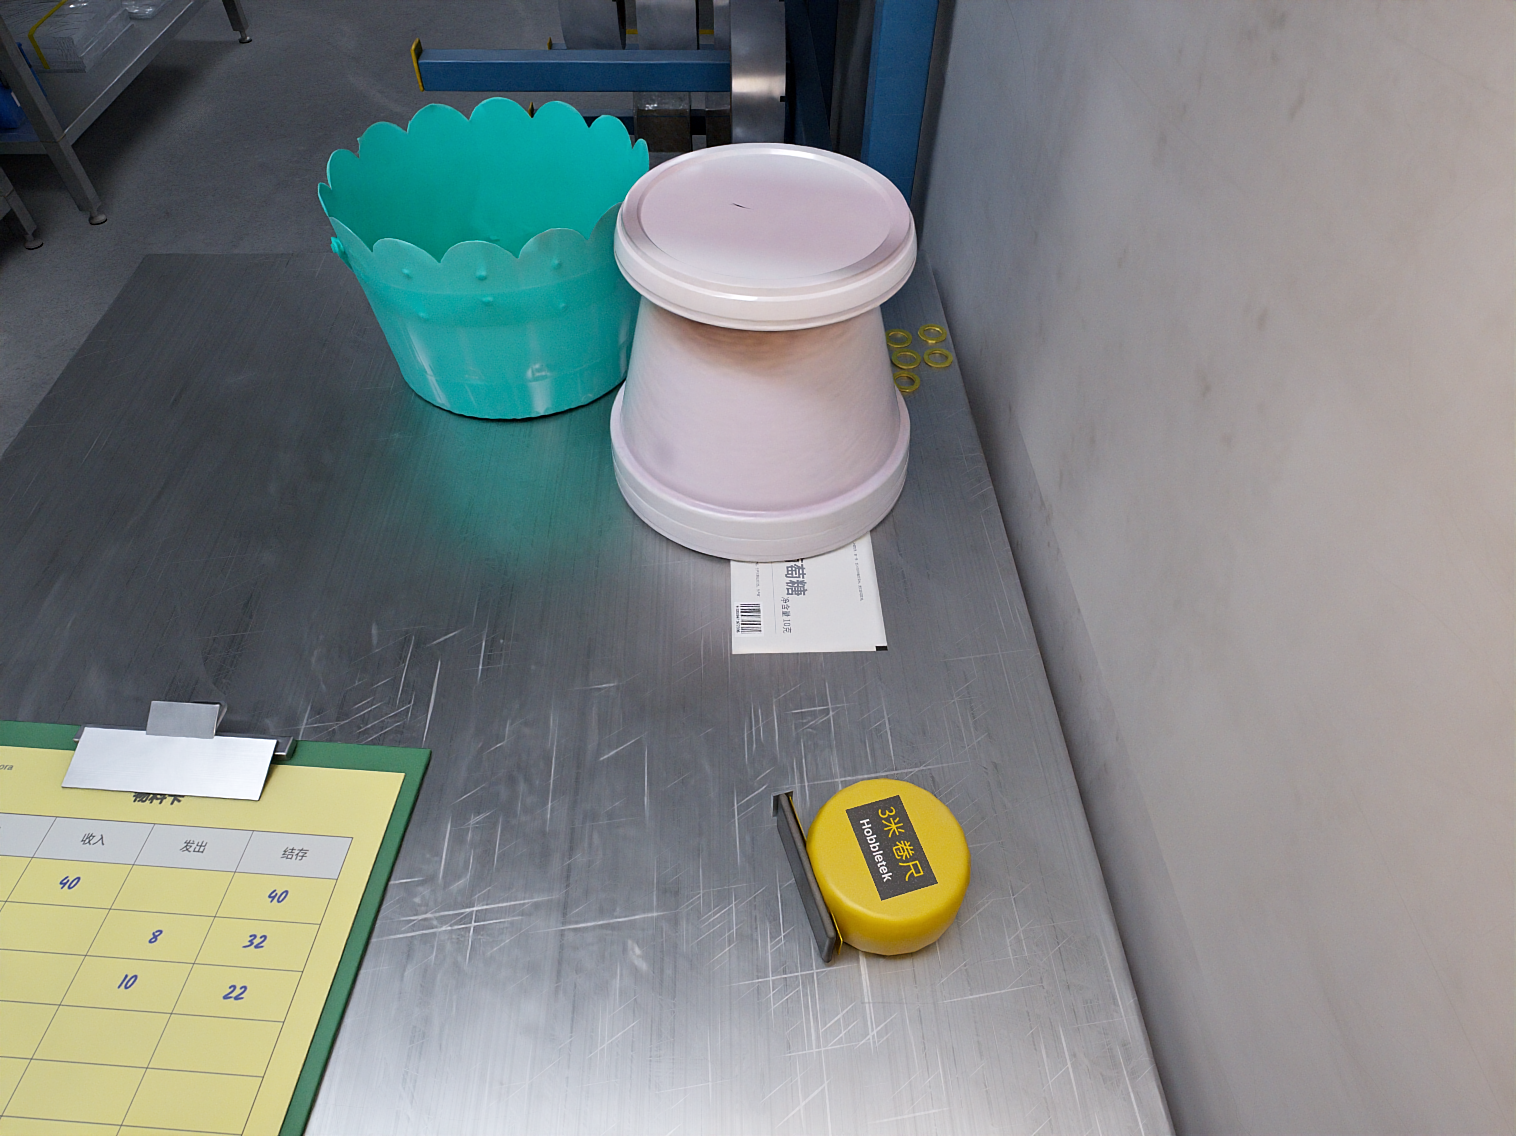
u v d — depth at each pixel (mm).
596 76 1133
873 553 533
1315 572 279
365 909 393
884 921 362
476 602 504
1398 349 243
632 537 537
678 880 407
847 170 494
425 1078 355
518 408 593
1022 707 467
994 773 443
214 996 368
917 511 555
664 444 502
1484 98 214
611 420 552
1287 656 294
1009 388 575
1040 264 515
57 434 585
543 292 535
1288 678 293
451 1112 348
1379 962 254
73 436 584
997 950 390
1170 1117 352
